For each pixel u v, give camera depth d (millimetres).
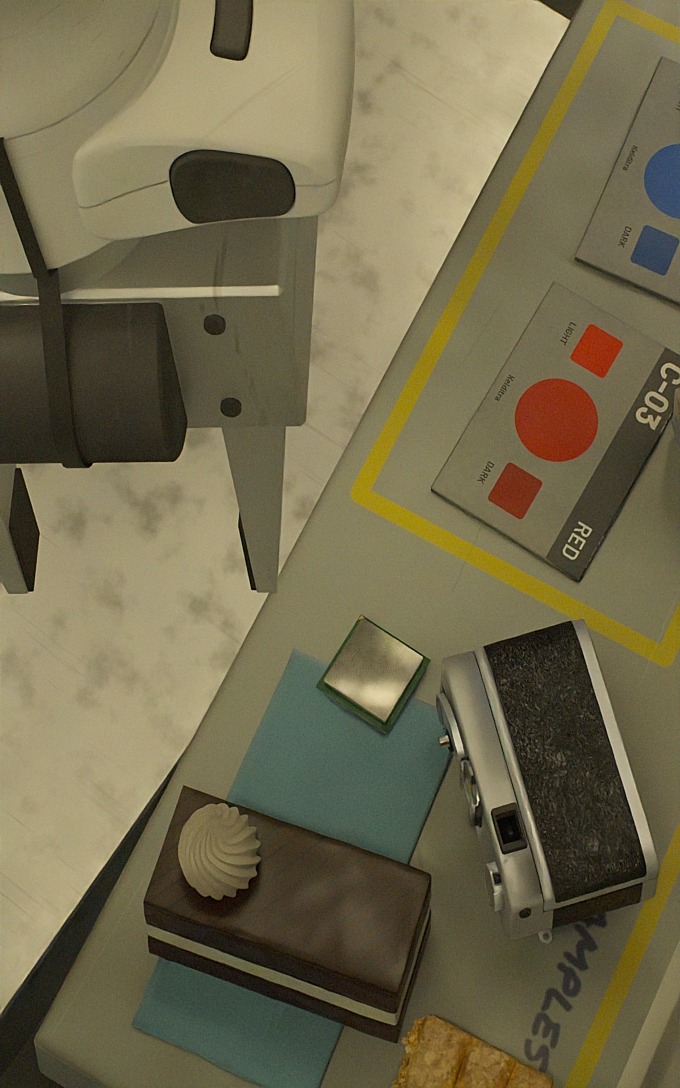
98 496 1678
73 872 1566
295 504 1675
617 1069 1296
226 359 797
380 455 1449
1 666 1625
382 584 1414
